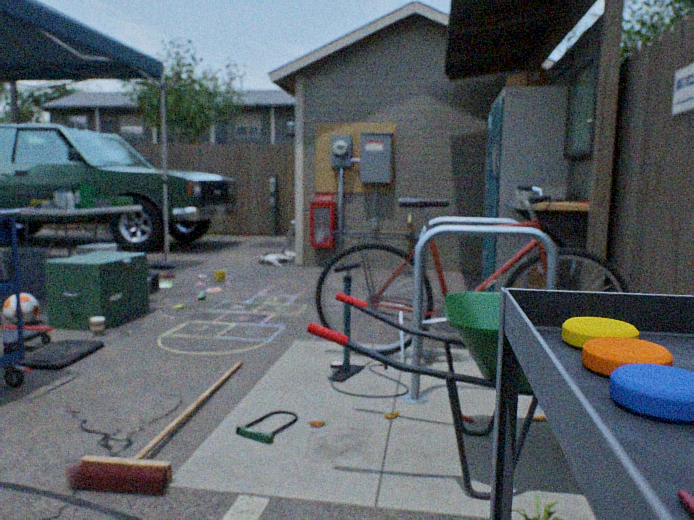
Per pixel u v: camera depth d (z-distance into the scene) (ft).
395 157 21.527
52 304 12.234
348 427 7.436
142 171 25.280
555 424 1.310
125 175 25.360
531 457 6.671
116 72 21.028
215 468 6.314
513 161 13.992
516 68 19.579
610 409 1.468
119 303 12.782
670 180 8.715
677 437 1.306
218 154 35.468
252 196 35.481
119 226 25.834
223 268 21.565
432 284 18.607
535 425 7.576
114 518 5.368
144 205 25.413
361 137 21.245
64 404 8.115
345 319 9.359
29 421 7.522
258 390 8.735
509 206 13.581
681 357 1.935
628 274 10.433
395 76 21.133
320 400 8.361
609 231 11.644
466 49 16.784
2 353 8.591
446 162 21.259
